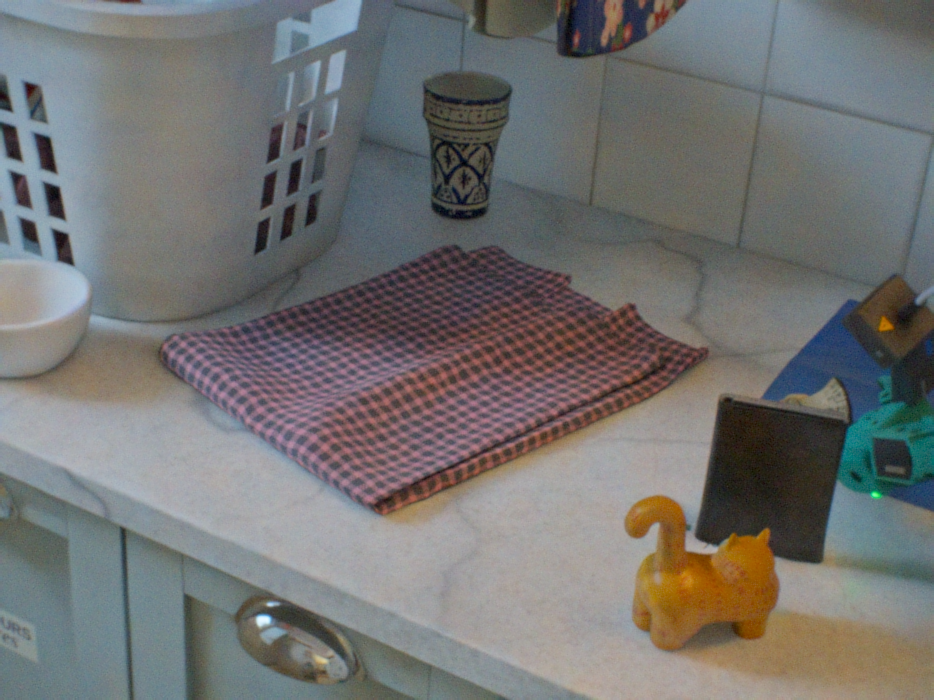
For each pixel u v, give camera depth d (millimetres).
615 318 1266
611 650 923
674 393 1191
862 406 1190
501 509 1042
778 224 1404
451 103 1376
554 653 917
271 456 1080
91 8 1045
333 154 1298
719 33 1362
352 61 1259
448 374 1160
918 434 965
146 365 1178
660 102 1417
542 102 1480
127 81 1094
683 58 1389
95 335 1213
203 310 1243
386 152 1576
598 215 1473
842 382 1132
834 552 1023
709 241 1437
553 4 1088
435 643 936
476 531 1018
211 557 1011
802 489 986
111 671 1155
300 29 1402
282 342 1204
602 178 1479
